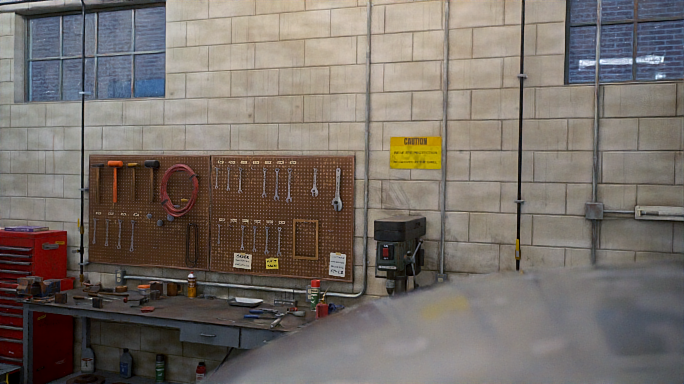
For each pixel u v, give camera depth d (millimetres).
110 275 5313
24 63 5756
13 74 5659
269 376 814
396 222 3785
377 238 3829
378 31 4473
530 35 4115
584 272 1223
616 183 3949
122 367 5110
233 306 4628
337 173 4513
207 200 4947
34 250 5082
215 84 4938
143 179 5154
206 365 4996
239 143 4869
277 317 4216
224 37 4904
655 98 3864
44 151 5547
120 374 5128
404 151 4413
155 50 5264
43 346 5122
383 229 3811
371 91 4495
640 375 600
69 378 5077
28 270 5105
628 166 3921
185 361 5065
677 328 716
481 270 4242
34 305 4695
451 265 4311
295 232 4687
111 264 5309
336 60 4585
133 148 5216
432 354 750
